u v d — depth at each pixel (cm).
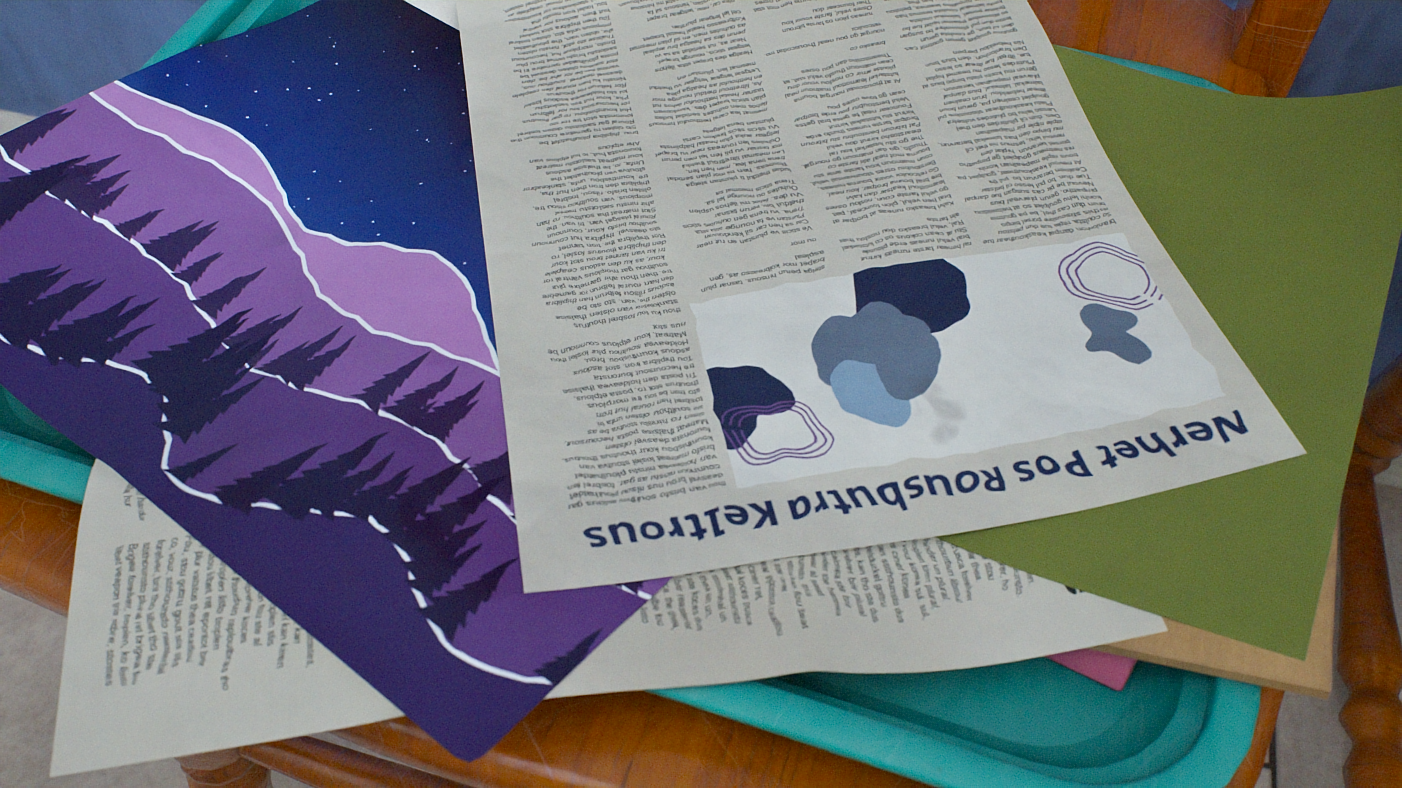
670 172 42.8
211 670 30.4
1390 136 39.6
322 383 37.1
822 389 36.6
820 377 36.8
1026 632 31.6
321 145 44.3
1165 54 49.1
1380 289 36.4
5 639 82.4
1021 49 45.4
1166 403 35.6
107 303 39.1
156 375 37.4
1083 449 34.9
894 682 32.3
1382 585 67.4
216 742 29.4
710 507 33.9
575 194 42.1
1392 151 39.2
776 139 43.7
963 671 32.5
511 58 47.0
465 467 34.8
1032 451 35.0
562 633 30.8
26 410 37.5
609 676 30.0
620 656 30.5
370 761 56.1
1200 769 29.0
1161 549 32.5
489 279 39.7
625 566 32.5
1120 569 32.3
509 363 37.5
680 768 31.0
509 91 45.8
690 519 33.6
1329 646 30.0
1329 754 78.3
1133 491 33.7
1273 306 37.2
